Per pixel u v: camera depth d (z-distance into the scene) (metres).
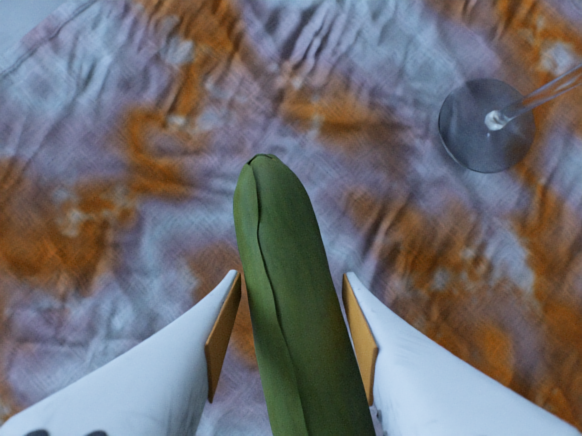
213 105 0.189
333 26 0.195
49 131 0.186
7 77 0.187
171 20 0.192
